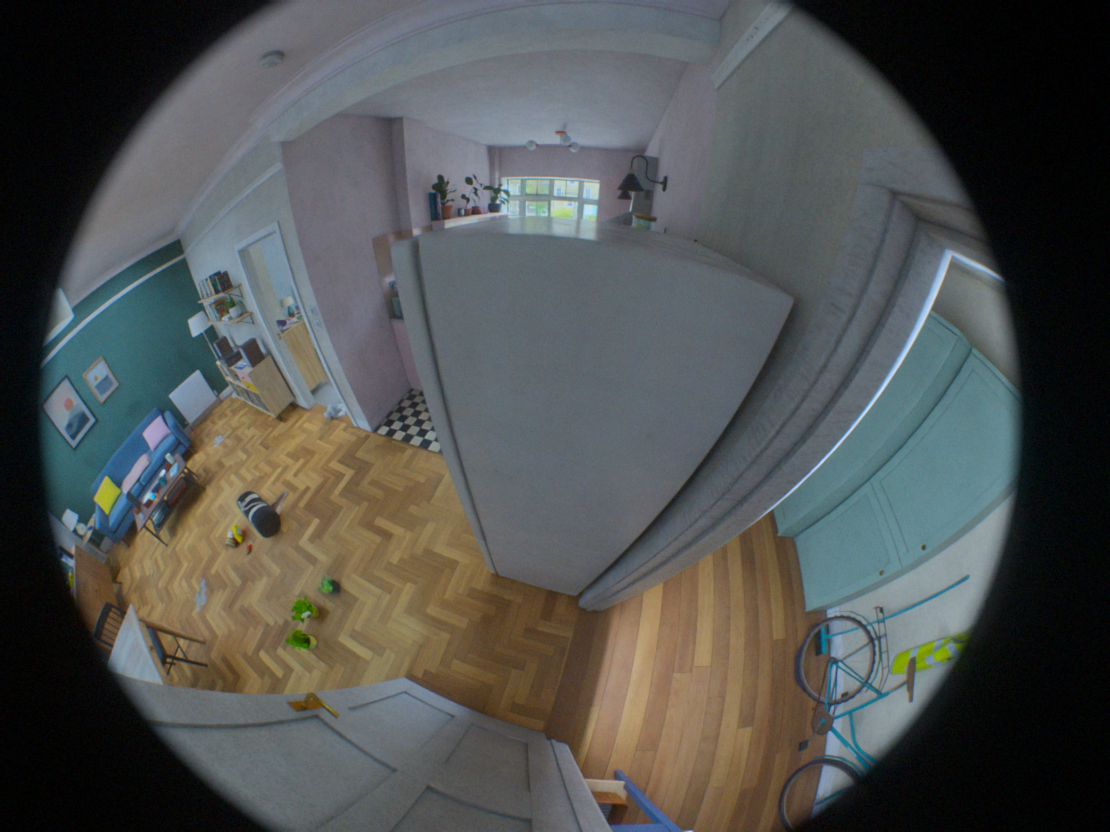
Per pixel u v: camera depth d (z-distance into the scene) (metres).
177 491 1.356
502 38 0.360
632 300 0.307
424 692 0.956
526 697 1.036
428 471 2.193
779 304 0.236
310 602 1.267
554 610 1.444
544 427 0.507
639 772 0.613
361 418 2.403
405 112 1.209
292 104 0.470
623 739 0.801
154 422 1.473
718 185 0.497
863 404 0.202
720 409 0.366
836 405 0.214
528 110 1.451
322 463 2.160
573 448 0.524
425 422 2.612
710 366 0.328
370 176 1.475
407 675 1.065
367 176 1.449
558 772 0.500
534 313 0.359
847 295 0.155
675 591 1.484
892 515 0.682
